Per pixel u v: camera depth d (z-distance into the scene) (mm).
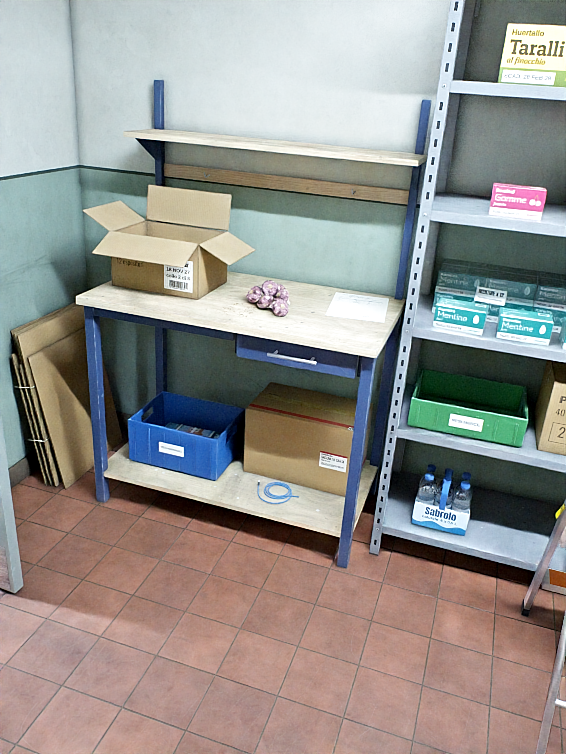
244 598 2286
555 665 1751
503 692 1996
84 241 2961
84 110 2721
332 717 1880
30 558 2402
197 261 2335
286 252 2674
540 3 2085
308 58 2367
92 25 2575
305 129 2465
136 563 2414
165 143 2663
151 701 1889
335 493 2632
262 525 2666
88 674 1960
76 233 2894
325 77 2373
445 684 2009
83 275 3004
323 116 2427
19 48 2367
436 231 2401
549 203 2295
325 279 2664
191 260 2341
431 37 2218
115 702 1879
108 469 2696
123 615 2180
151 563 2419
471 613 2290
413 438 2302
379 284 2600
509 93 1809
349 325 2249
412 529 2476
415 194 2390
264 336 2165
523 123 2227
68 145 2729
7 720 1806
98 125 2727
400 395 2253
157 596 2269
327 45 2331
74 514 2654
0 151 2373
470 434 2263
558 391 2131
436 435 2283
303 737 1816
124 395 3222
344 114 2401
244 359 2927
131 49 2561
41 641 2061
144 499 2777
